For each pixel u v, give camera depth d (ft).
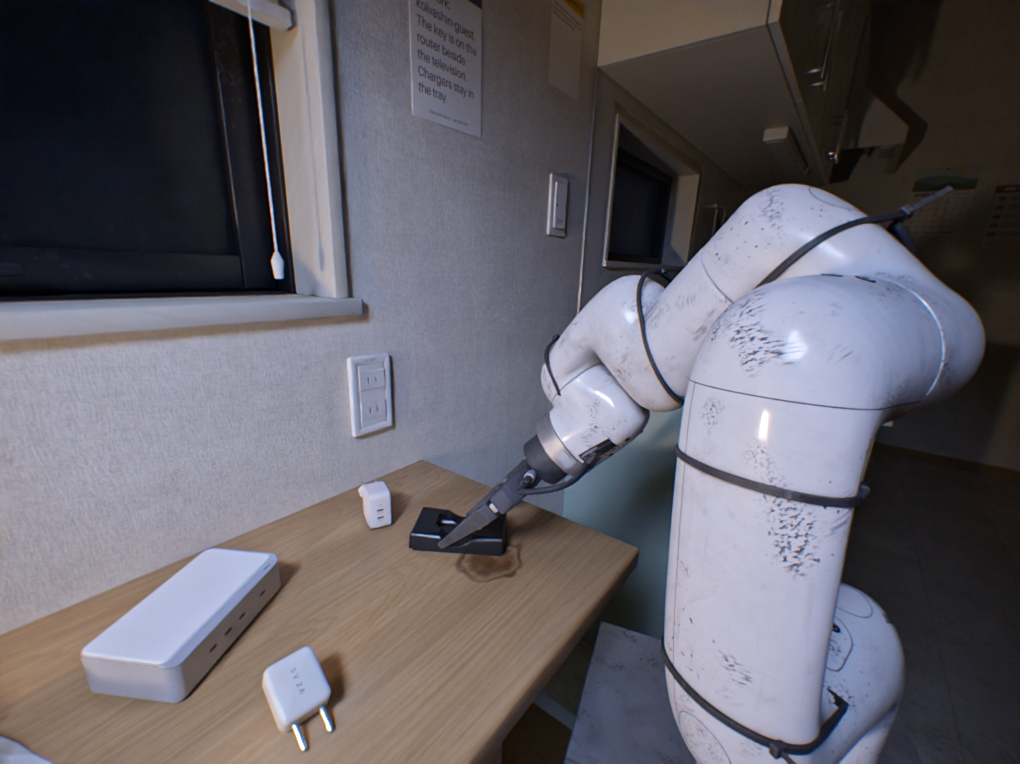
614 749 1.513
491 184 2.573
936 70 7.794
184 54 1.725
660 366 1.145
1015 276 7.727
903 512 6.956
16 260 1.458
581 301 3.677
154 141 1.705
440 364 2.530
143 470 1.500
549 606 1.472
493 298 2.790
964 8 7.461
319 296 1.981
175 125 1.746
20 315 1.181
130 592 1.469
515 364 3.125
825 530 0.579
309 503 2.032
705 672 0.719
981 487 7.902
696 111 3.995
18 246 1.483
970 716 3.720
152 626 1.175
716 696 0.708
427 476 2.342
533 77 2.680
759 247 0.884
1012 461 8.212
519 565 1.665
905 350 0.585
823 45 3.966
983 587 5.304
